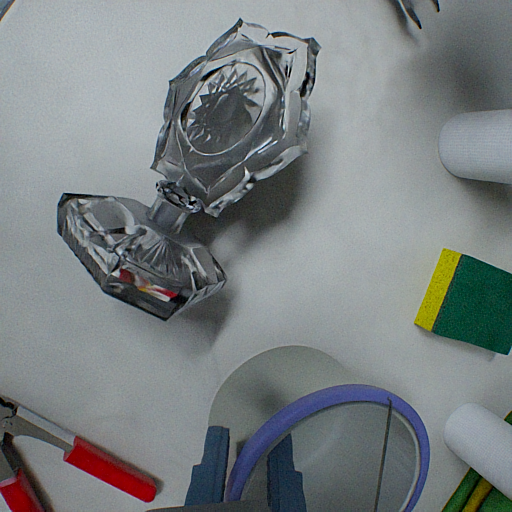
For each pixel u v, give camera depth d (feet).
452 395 1.179
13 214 0.762
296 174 0.908
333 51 0.876
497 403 1.246
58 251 0.799
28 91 0.728
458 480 1.267
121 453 0.919
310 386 0.798
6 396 0.822
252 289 0.932
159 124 0.806
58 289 0.812
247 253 0.912
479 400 1.218
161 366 0.906
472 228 1.078
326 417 1.056
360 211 0.971
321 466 1.041
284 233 0.927
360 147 0.939
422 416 1.161
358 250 0.990
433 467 1.219
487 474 1.048
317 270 0.969
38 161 0.757
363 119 0.928
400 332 1.075
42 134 0.749
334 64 0.883
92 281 0.829
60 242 0.796
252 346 0.959
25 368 0.823
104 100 0.769
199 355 0.926
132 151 0.802
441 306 1.013
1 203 0.752
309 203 0.930
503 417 1.268
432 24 0.930
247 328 0.947
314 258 0.960
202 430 0.966
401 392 1.118
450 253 1.034
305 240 0.945
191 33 0.789
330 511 0.925
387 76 0.924
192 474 0.647
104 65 0.756
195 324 0.909
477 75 0.992
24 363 0.820
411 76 0.941
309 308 0.982
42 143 0.752
